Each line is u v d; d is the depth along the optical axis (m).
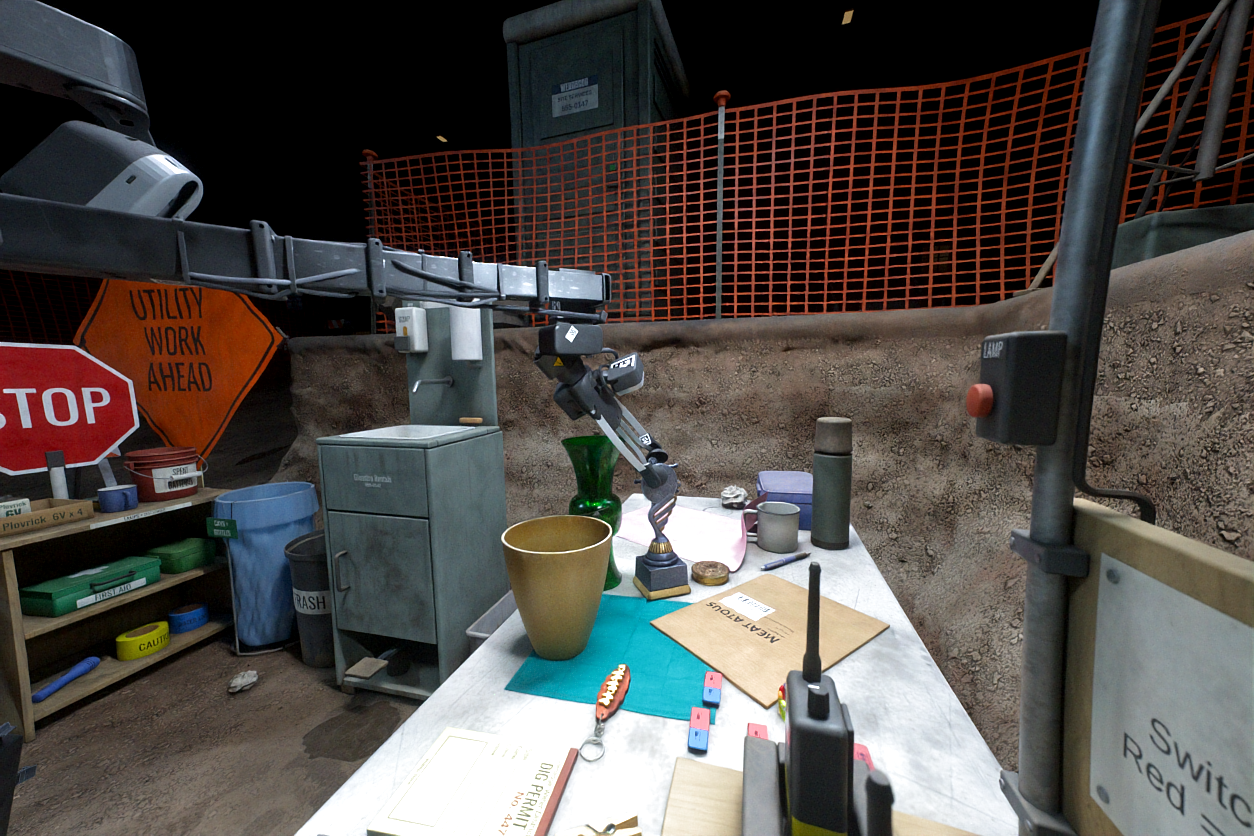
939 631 1.476
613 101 3.159
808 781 0.297
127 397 2.019
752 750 0.373
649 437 0.788
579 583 0.567
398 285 0.472
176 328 2.243
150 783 1.370
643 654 0.614
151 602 2.083
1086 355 0.287
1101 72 0.279
